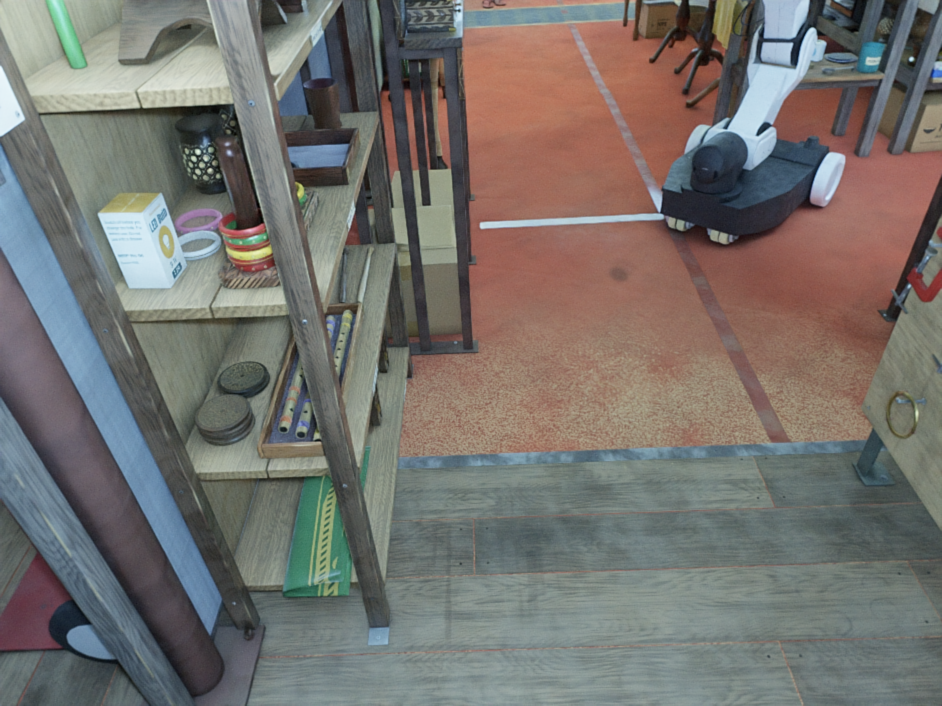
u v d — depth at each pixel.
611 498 1.634
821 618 1.375
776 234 2.563
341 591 1.336
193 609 1.214
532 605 1.426
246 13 0.686
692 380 1.949
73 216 0.832
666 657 1.327
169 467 1.097
